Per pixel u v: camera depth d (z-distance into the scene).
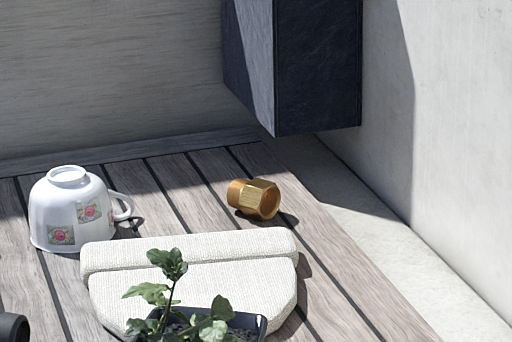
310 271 1.133
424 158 1.181
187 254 1.114
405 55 1.189
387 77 1.242
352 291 1.096
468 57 1.057
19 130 1.426
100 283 1.079
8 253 1.182
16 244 1.200
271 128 1.308
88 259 1.109
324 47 1.281
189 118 1.489
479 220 1.082
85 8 1.410
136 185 1.331
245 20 1.346
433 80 1.134
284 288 1.062
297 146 1.448
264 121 1.330
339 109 1.315
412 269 1.148
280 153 1.428
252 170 1.364
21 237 1.215
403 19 1.181
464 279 1.130
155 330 0.825
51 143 1.442
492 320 1.054
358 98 1.317
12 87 1.409
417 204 1.213
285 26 1.257
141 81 1.456
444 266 1.152
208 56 1.474
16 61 1.402
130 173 1.363
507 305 1.051
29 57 1.405
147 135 1.478
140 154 1.415
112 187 1.331
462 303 1.084
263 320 0.886
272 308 1.030
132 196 1.304
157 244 1.134
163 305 0.869
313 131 1.315
